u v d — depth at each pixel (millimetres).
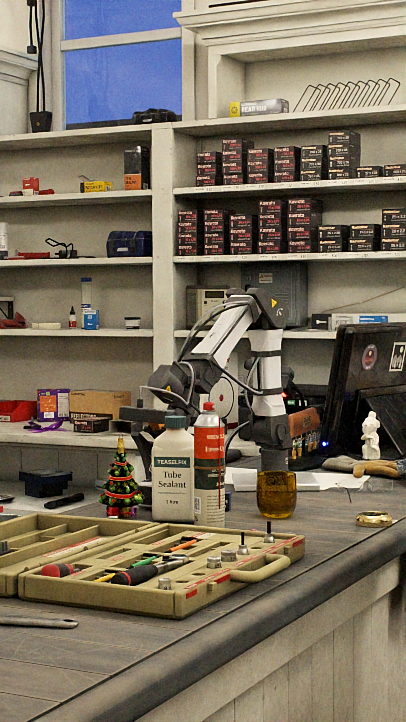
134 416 2459
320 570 1913
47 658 1455
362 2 4017
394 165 4091
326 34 4155
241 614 1650
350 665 2095
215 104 4356
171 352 4484
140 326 4852
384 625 2260
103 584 1669
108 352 4924
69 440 4328
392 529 2247
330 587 1888
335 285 4473
